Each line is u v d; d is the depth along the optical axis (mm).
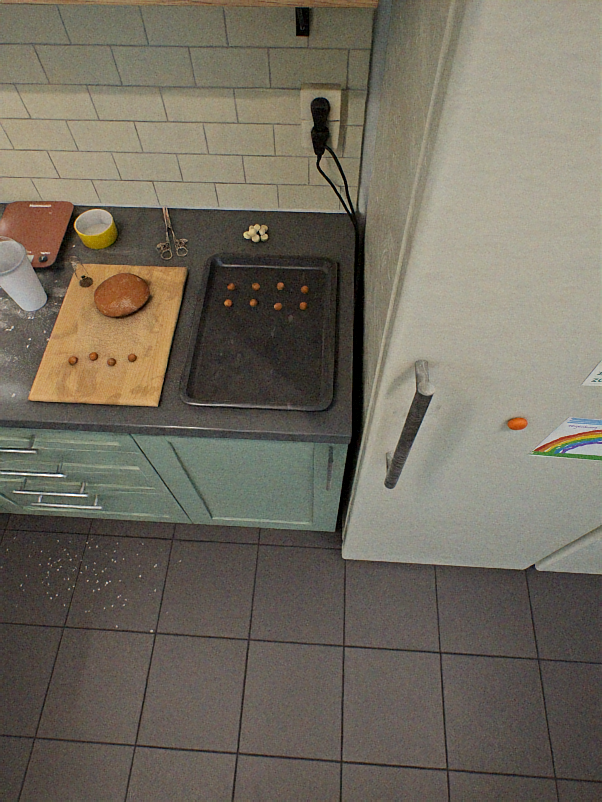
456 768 1475
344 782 1463
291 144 1136
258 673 1600
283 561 1764
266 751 1502
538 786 1451
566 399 743
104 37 970
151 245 1242
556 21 335
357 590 1714
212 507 1537
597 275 528
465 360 674
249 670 1605
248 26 938
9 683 1599
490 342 637
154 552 1786
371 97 1044
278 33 945
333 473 1215
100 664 1620
